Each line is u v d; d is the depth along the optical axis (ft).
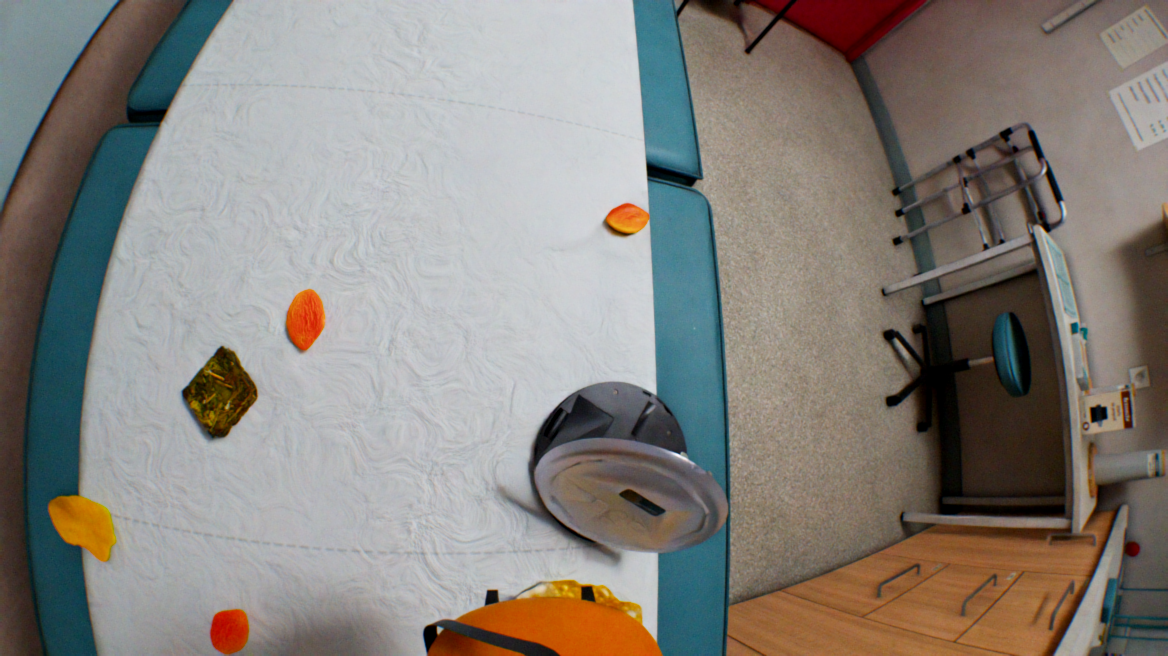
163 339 0.752
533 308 1.135
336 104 1.042
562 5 1.448
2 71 0.290
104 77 0.709
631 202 1.327
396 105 1.111
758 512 3.921
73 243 0.655
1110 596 1.540
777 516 3.995
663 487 0.803
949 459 5.280
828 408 4.567
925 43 5.541
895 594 2.802
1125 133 2.638
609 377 1.170
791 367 4.467
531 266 1.158
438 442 0.973
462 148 1.159
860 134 6.449
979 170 4.882
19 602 0.374
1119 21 2.208
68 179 0.683
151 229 0.774
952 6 4.820
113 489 0.615
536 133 1.260
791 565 3.938
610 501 0.877
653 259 1.309
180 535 0.673
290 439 0.842
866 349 5.070
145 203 0.772
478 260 1.108
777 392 4.316
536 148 1.248
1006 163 4.505
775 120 5.458
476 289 1.089
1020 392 3.629
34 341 0.616
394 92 1.117
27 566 0.453
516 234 1.163
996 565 2.714
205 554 0.689
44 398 0.557
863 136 6.478
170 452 0.709
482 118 1.204
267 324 0.873
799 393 4.435
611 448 0.781
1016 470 4.215
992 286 4.866
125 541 0.598
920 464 5.133
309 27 1.048
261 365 0.849
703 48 5.296
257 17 0.980
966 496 4.901
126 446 0.657
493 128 1.210
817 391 4.550
